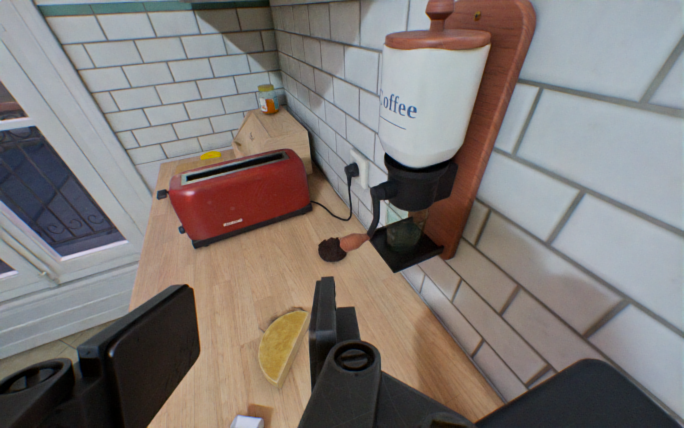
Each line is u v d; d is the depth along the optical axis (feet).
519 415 0.501
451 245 1.349
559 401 0.516
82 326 4.873
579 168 0.786
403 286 1.992
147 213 4.202
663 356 0.733
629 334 0.793
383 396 0.175
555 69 0.770
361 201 2.454
